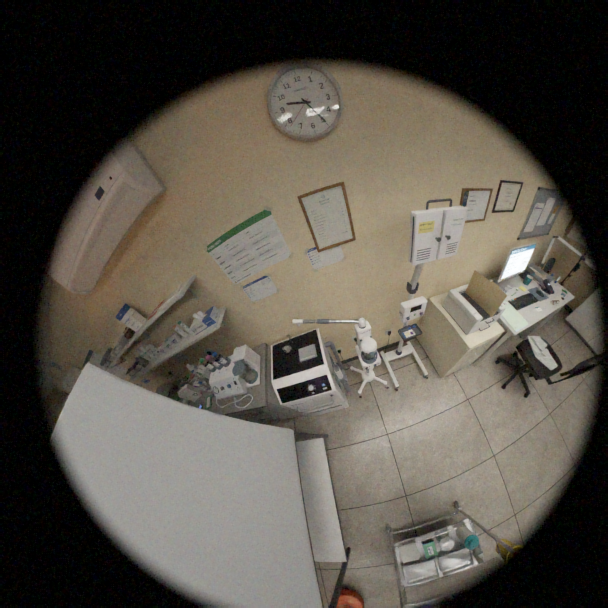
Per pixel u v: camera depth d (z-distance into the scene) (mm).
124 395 178
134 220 339
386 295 1190
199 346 1227
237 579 153
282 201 570
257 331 1249
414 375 1600
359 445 1402
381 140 372
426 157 413
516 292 899
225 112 213
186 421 300
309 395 1042
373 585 543
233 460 385
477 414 1117
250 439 501
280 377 1074
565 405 629
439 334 1277
